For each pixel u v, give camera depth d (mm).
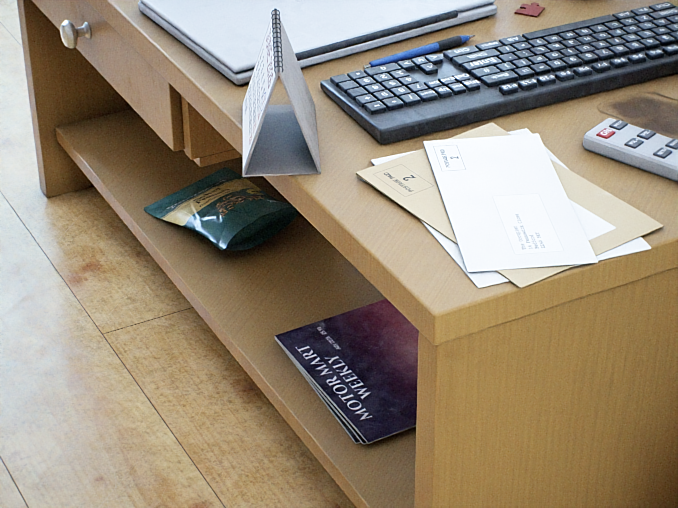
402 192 1420
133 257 2180
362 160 1480
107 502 1754
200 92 1611
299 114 1439
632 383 1430
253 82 1531
